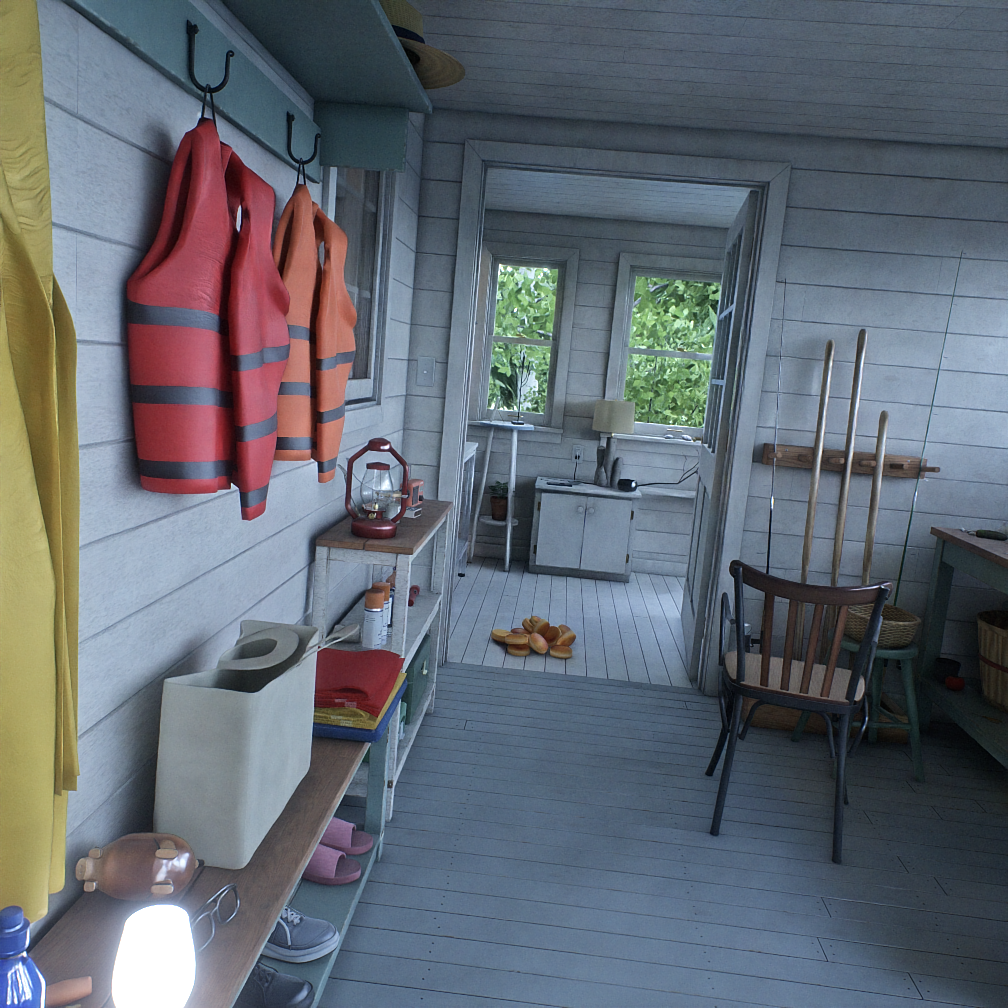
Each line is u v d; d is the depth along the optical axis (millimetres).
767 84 2952
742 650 2657
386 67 1853
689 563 4879
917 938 2258
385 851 2421
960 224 3514
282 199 1992
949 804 3018
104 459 1325
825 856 2605
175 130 1453
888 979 2091
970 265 3533
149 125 1367
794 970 2089
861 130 3380
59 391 1000
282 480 2185
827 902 2376
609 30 2604
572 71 2987
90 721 1363
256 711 1414
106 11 1185
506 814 2673
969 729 3201
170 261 1335
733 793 2945
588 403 5953
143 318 1325
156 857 1324
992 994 2077
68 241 1181
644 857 2507
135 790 1543
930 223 3520
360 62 1837
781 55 2687
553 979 1980
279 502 2178
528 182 4854
